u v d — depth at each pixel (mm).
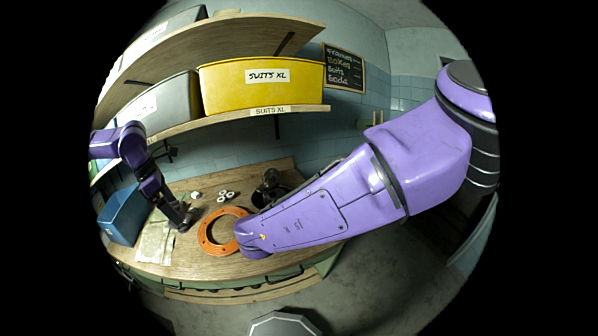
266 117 695
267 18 188
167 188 224
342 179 87
